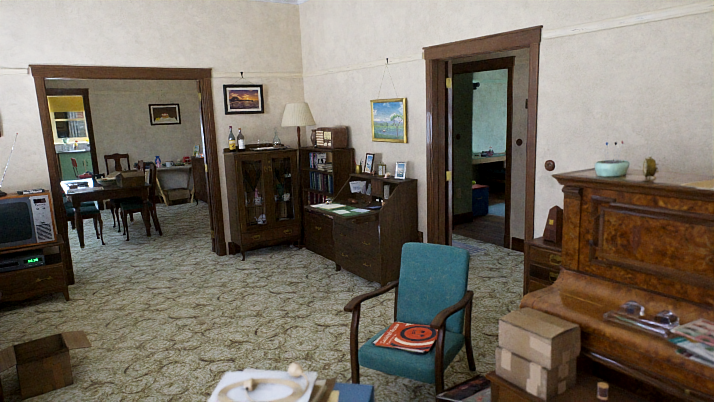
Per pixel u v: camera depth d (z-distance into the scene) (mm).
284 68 6215
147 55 5363
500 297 4467
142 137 9619
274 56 6125
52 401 3116
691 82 2722
